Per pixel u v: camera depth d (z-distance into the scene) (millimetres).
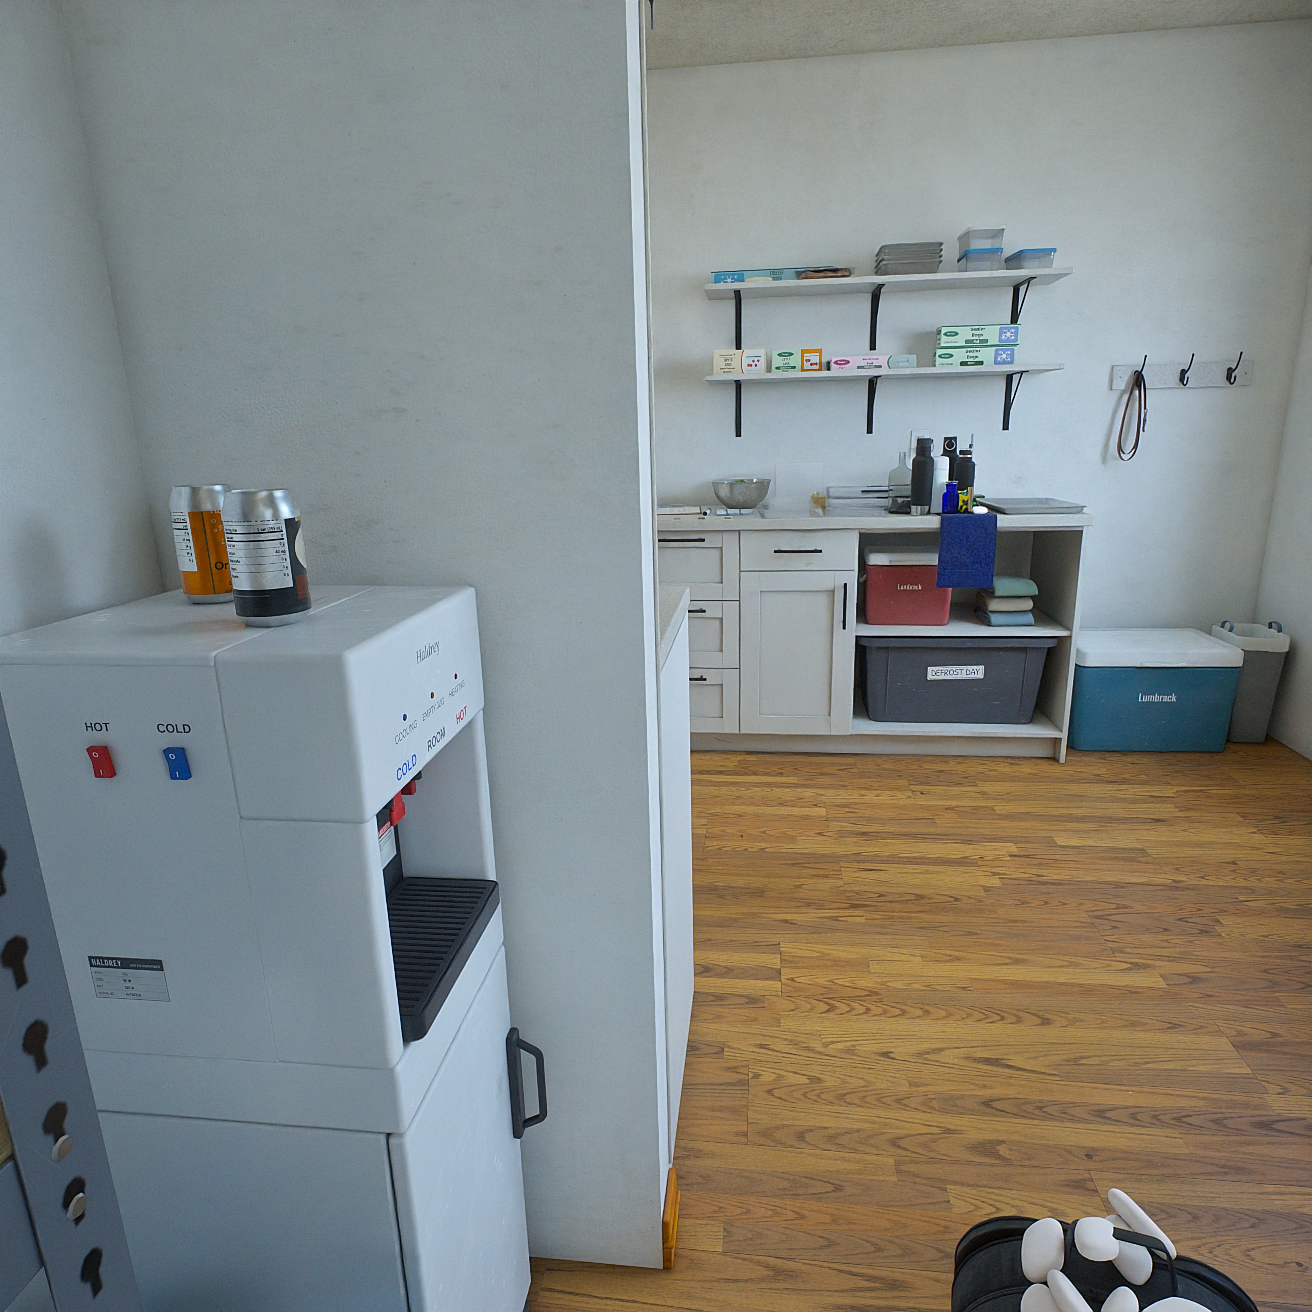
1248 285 3178
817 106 3196
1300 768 3043
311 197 949
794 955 2037
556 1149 1248
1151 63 3038
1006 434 3410
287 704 695
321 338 988
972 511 2930
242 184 955
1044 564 3327
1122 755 3202
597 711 1065
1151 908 2195
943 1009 1836
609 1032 1185
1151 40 3021
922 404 3419
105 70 941
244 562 761
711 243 3360
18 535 880
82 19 931
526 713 1077
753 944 2085
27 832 334
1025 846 2533
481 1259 1017
